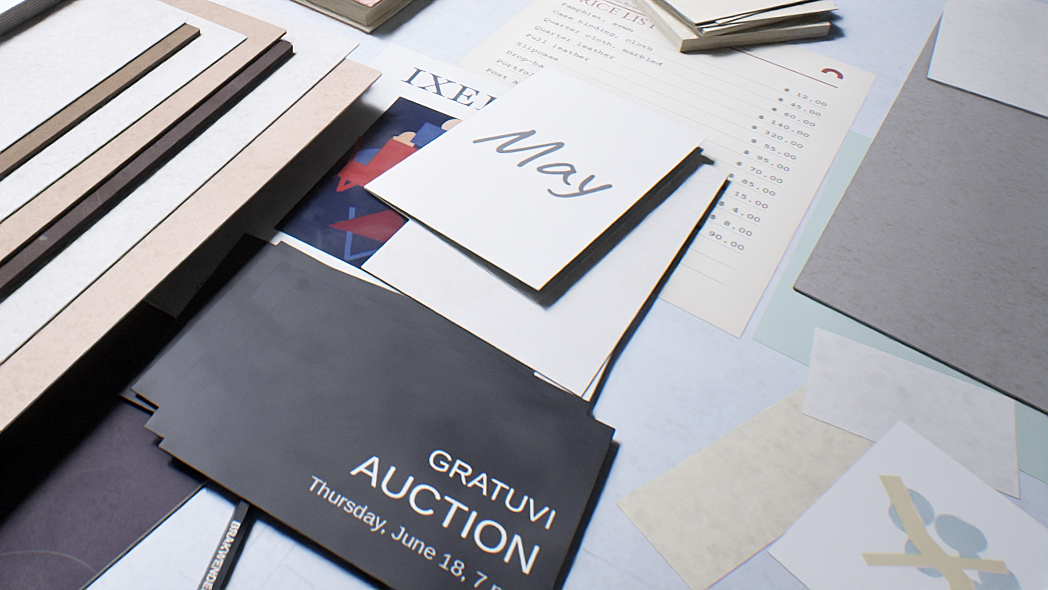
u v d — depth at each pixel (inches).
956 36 27.48
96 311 17.01
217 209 19.25
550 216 20.29
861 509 15.54
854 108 24.70
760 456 16.33
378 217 20.56
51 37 22.99
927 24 28.30
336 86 22.79
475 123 23.15
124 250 18.17
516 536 14.82
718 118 24.14
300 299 18.42
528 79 24.78
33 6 23.56
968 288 19.55
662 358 17.99
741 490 15.79
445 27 27.13
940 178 22.40
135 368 17.31
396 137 22.78
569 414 16.64
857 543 15.06
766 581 14.56
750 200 21.67
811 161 22.88
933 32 27.77
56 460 15.75
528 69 25.58
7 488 15.31
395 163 22.02
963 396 17.44
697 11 26.78
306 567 14.53
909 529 15.27
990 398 17.42
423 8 27.91
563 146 22.36
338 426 16.22
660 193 21.51
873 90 25.41
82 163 19.69
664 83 25.29
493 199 20.77
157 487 15.44
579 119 23.27
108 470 15.65
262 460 15.62
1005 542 15.11
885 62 26.54
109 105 21.21
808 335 18.54
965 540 15.13
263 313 18.14
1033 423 17.00
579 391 17.07
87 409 16.57
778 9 27.25
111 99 21.39
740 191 21.91
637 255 19.90
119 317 16.93
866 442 16.61
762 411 17.09
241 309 18.18
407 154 22.29
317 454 15.77
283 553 14.69
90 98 21.19
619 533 15.14
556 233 19.84
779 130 23.82
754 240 20.63
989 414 17.13
